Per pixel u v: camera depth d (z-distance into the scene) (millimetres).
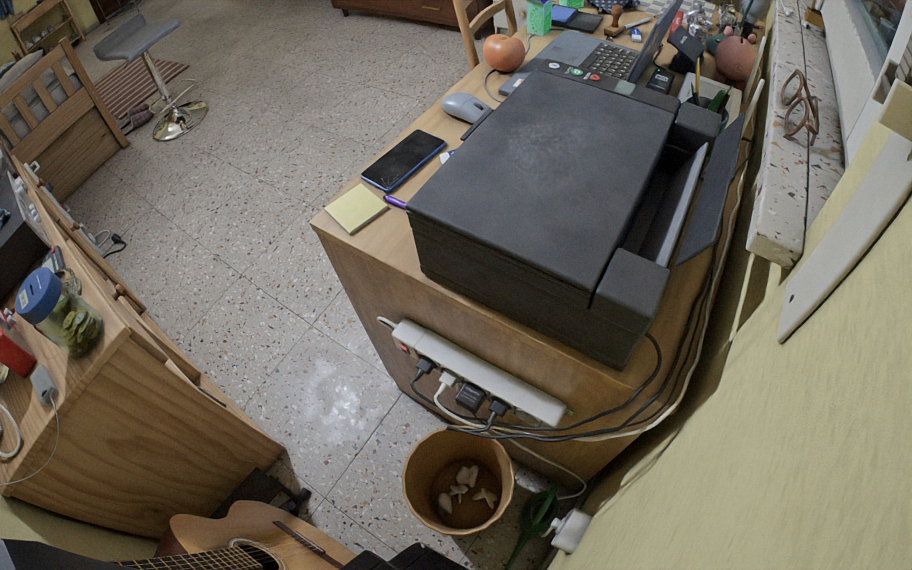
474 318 618
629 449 789
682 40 877
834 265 230
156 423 753
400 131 2025
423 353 727
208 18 3435
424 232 539
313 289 1542
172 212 1870
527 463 1108
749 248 350
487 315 585
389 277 686
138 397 696
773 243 330
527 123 591
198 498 934
